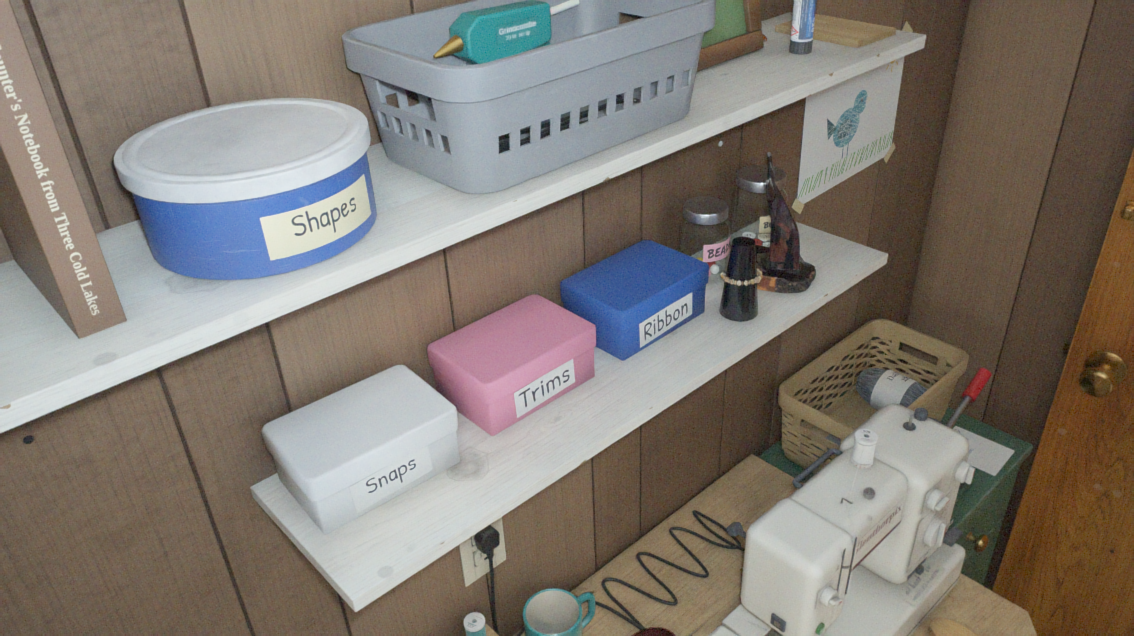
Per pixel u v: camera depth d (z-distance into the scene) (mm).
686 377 989
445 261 933
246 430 838
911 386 1644
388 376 898
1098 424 1516
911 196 1662
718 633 1163
